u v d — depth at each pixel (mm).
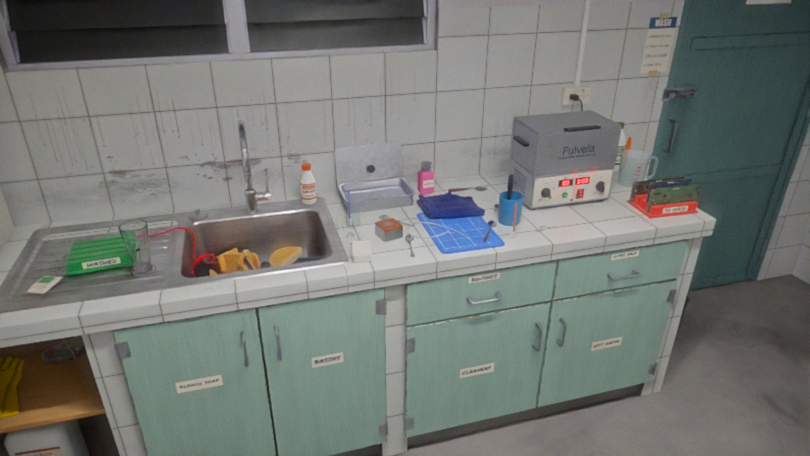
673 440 2201
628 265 2011
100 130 1890
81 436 1953
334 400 1898
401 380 1975
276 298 1651
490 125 2296
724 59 2503
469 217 2018
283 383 1806
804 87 2706
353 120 2123
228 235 2023
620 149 2377
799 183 2960
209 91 1933
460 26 2081
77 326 1514
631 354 2232
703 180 2769
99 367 1620
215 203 2113
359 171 2196
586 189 2090
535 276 1909
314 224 2083
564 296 1989
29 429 1822
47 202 1943
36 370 1881
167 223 1971
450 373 1996
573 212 2065
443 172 2330
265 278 1664
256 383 1775
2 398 1747
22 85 1769
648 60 2370
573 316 2046
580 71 2283
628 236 1938
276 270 1696
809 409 2347
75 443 1898
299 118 2062
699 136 2655
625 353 2219
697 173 2750
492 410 2145
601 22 2235
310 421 1909
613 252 1962
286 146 2094
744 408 2350
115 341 1577
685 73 2477
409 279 1756
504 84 2234
